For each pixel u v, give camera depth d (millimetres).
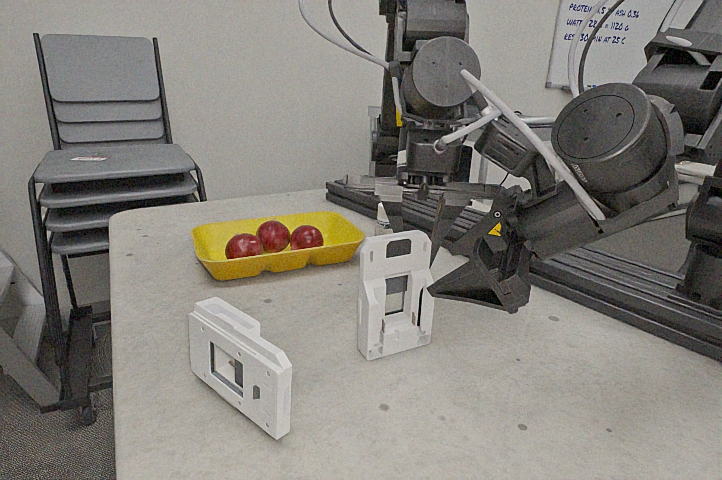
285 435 381
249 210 934
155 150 1459
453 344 511
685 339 513
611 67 2735
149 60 1541
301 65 1878
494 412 413
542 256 381
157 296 593
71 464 1214
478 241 362
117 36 1492
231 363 434
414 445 375
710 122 319
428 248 480
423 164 396
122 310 558
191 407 408
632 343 522
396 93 462
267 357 359
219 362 419
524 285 334
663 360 493
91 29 1509
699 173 1431
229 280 641
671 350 511
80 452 1252
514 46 2356
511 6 2262
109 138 1537
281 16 1775
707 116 313
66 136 1481
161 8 1581
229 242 649
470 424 399
